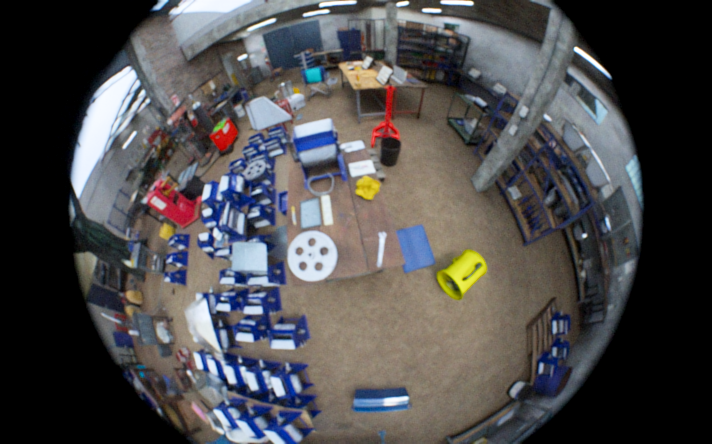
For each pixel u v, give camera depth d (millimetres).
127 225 1879
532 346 771
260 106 2096
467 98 2121
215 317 1349
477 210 1904
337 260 904
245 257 1413
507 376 672
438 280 1483
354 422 721
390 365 1144
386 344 1272
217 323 1308
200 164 2881
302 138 919
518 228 1702
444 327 1287
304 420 551
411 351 1203
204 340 900
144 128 2389
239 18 1221
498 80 2433
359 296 1542
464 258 1342
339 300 1530
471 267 1225
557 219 1031
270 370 980
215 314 1251
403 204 2015
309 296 1557
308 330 1370
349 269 885
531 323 952
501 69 2102
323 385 1034
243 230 1542
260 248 1458
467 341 1147
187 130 2074
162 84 977
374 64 3045
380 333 1338
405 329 1335
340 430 632
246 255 1424
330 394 968
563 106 898
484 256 1602
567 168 1297
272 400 731
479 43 2158
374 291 1558
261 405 584
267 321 1377
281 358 1186
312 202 1103
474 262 1246
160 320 1043
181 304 1343
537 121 786
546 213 1118
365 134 2711
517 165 1509
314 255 892
